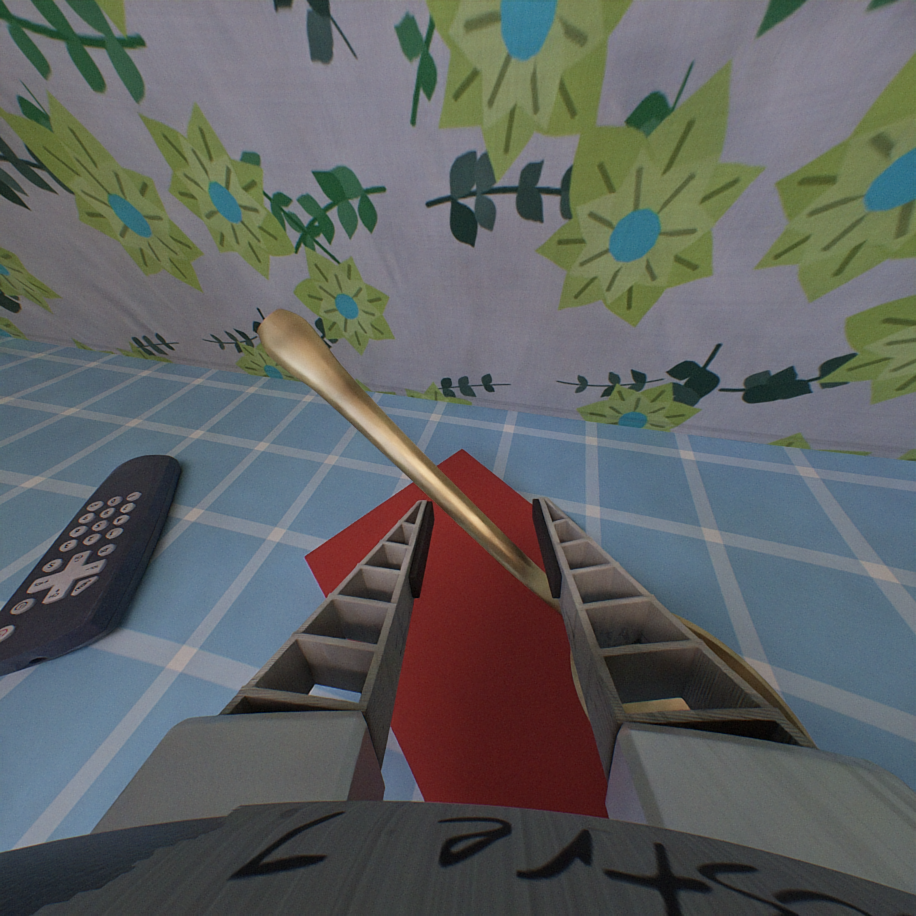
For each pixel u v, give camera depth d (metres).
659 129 0.176
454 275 0.254
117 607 0.211
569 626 0.071
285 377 0.399
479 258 0.240
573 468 0.280
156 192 0.277
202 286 0.332
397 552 0.087
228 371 0.421
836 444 0.274
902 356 0.223
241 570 0.231
